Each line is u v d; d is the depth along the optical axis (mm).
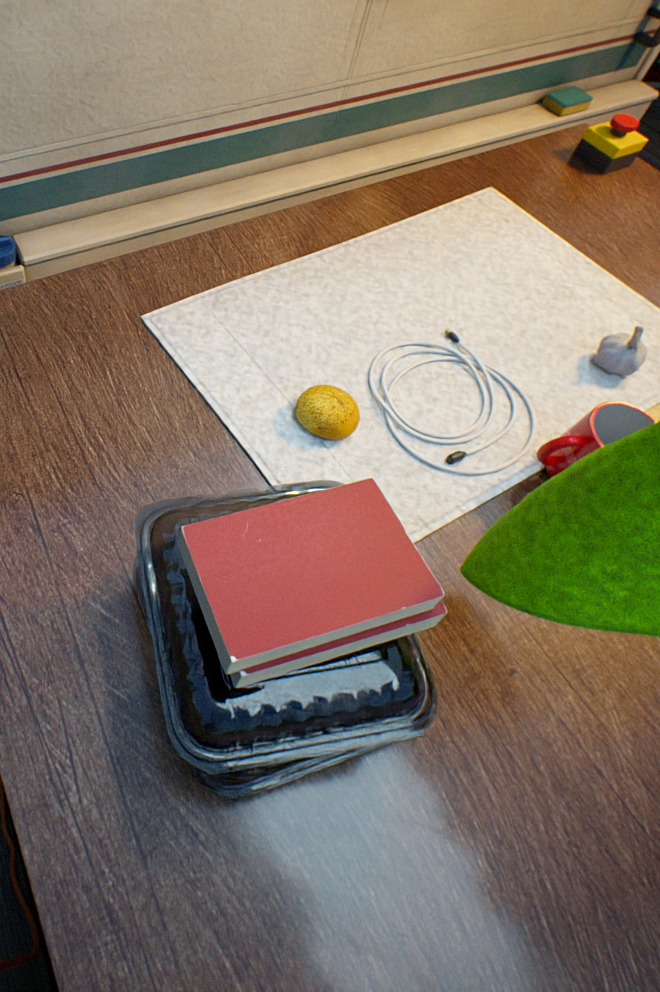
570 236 1069
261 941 529
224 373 876
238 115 1292
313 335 921
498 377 876
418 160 1483
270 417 835
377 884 553
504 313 955
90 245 1280
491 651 670
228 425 826
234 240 1045
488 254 1032
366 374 880
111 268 1000
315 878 554
